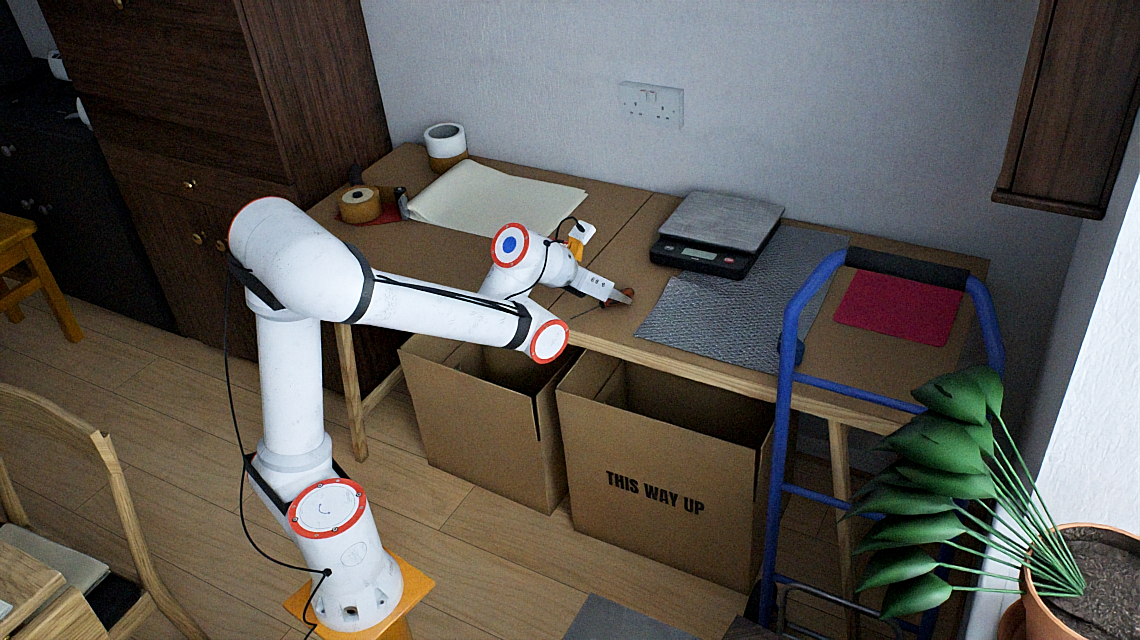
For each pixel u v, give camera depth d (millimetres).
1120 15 1007
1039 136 1122
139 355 3007
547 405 2138
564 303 1819
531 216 2098
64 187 2778
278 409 1364
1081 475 1032
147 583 1712
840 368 1603
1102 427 984
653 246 1902
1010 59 1630
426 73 2333
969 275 1274
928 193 1850
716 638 2016
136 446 2656
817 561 2159
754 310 1755
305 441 1403
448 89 2328
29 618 1608
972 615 1020
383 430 2631
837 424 1585
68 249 3004
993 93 1678
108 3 2167
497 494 2402
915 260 1304
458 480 2453
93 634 1398
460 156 2281
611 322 1758
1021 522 922
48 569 1359
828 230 1960
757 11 1810
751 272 1857
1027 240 1804
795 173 1974
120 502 1617
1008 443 2100
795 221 1999
